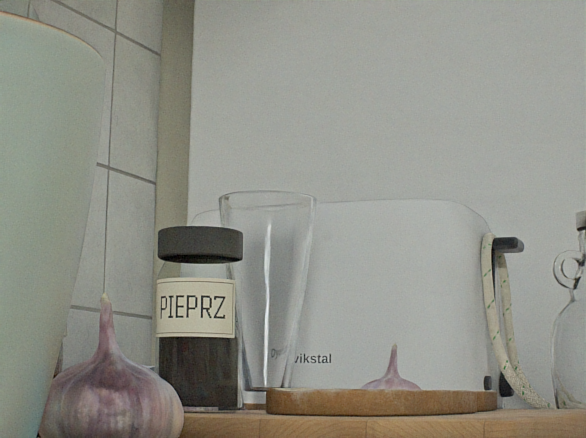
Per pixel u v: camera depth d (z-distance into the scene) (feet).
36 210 0.648
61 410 1.426
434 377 2.867
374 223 2.980
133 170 3.903
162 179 4.129
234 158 3.957
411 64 3.745
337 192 3.783
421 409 1.741
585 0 3.536
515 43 3.611
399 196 3.694
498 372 3.131
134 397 1.431
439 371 2.870
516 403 3.439
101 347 1.485
